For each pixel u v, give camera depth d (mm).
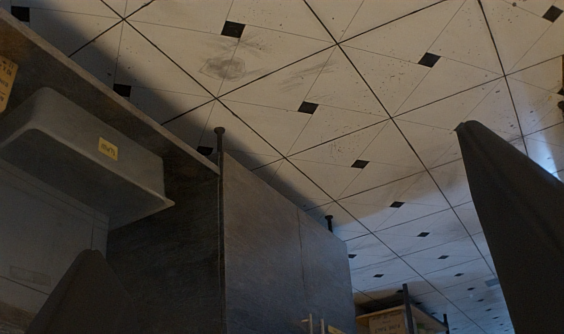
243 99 1750
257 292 1643
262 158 2068
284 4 1404
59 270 1639
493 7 1430
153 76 1615
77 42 1449
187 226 1681
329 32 1508
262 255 1748
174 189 1752
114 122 1414
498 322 5083
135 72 1591
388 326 3529
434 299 3982
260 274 1696
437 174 2269
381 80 1708
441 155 2135
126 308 73
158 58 1548
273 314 1684
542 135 2047
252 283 1635
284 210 2004
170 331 1533
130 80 1620
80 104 1333
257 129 1901
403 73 1682
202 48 1529
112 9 1359
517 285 52
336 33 1513
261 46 1542
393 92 1765
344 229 2688
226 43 1520
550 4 1411
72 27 1395
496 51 1599
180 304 1558
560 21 1473
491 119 1930
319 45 1553
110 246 1848
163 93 1690
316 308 1975
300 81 1691
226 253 1563
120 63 1549
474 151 56
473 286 3799
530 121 1954
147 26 1430
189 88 1681
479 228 2832
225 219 1620
